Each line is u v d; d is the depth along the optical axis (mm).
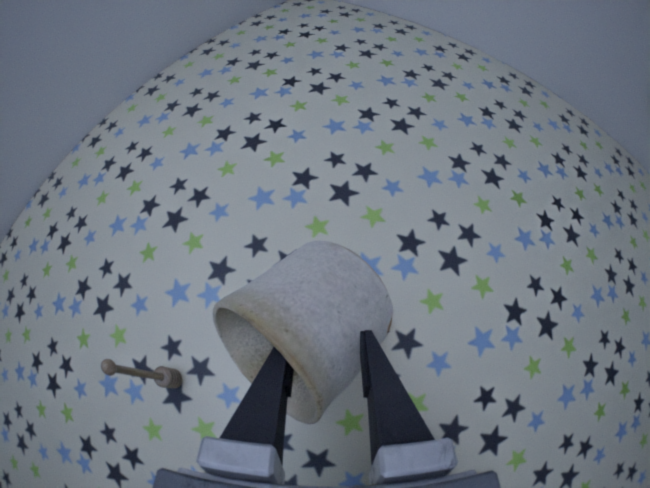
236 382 258
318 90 427
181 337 274
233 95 428
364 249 316
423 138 385
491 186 353
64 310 278
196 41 502
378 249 316
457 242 319
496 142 388
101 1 276
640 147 378
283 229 326
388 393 107
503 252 314
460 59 487
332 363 129
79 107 369
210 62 479
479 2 422
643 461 170
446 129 394
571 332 269
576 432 215
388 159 367
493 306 287
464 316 284
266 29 532
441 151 375
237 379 259
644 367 233
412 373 262
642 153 382
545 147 390
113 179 363
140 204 343
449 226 328
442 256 312
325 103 413
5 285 286
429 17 520
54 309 277
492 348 268
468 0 433
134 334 273
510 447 220
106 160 381
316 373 123
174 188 352
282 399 109
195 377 258
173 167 367
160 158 375
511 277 301
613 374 238
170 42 453
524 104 436
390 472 74
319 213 334
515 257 311
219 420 241
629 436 195
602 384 235
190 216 334
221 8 490
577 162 382
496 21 433
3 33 164
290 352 119
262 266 308
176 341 272
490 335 274
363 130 389
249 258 312
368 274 158
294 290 140
